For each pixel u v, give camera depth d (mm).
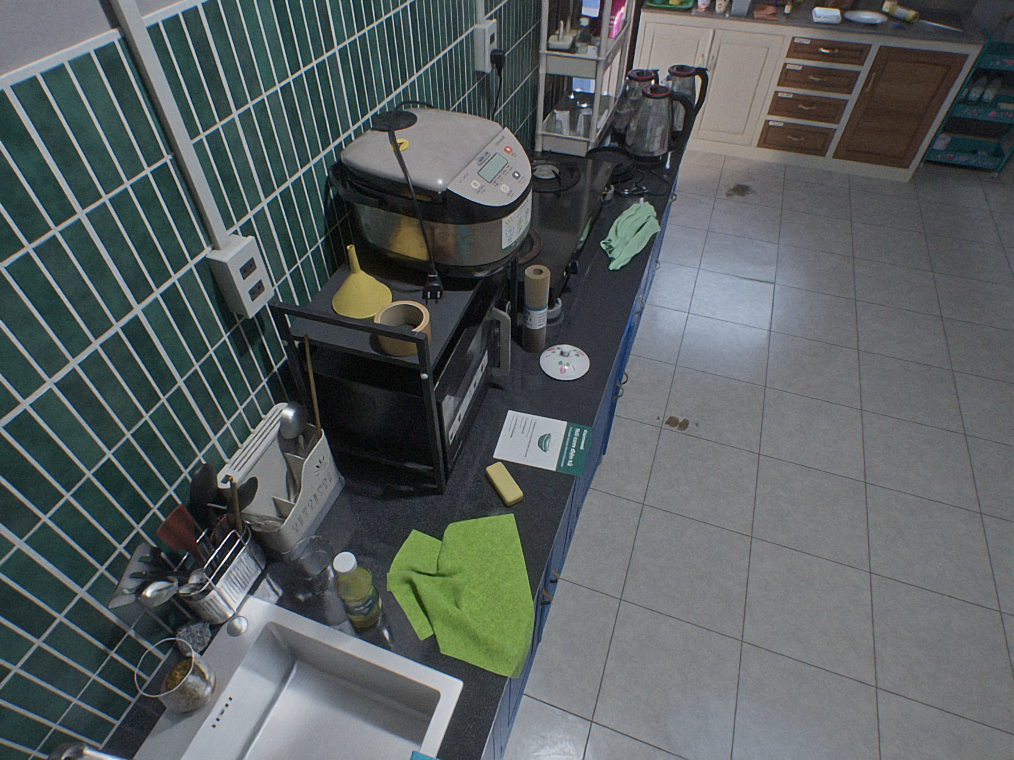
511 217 1088
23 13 618
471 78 1707
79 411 789
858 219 3586
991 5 3535
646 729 1758
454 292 1171
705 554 2131
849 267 3265
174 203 848
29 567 779
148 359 875
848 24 3456
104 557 892
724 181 3912
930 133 3636
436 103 1538
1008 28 3579
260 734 1183
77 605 868
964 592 2025
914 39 3351
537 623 1651
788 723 1763
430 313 1129
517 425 1438
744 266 3283
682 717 1778
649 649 1912
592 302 1752
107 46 701
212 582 1031
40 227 682
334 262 1277
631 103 2191
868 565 2095
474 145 1092
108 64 707
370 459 1379
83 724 938
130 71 737
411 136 1066
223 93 880
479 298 1334
